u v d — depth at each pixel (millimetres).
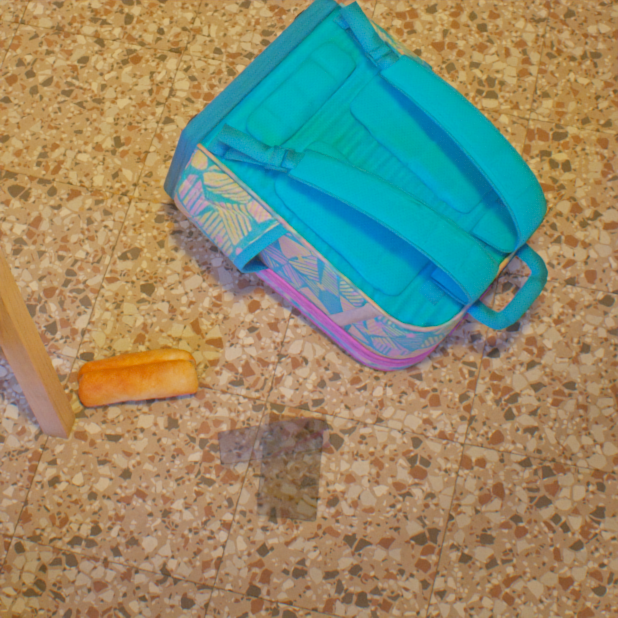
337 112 2012
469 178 1993
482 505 1932
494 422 1998
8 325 1809
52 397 1946
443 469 1964
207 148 1958
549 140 2249
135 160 2269
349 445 1991
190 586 1892
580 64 2326
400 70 1987
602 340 2057
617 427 1981
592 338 2059
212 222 1975
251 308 2117
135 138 2291
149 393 2010
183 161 2019
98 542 1932
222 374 2061
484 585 1869
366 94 2019
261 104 1990
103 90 2345
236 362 2071
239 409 2030
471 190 1987
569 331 2068
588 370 2032
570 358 2044
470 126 1933
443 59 2345
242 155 1949
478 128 1933
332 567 1896
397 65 1994
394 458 1977
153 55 2378
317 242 1939
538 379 2029
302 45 2049
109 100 2334
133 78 2355
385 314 1912
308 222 1937
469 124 1935
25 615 1879
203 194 1971
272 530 1929
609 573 1867
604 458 1957
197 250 2175
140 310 2124
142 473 1984
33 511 1960
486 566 1884
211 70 2356
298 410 2025
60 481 1983
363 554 1904
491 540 1903
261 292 2131
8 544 1935
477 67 2333
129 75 2359
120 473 1986
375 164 1994
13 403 2052
